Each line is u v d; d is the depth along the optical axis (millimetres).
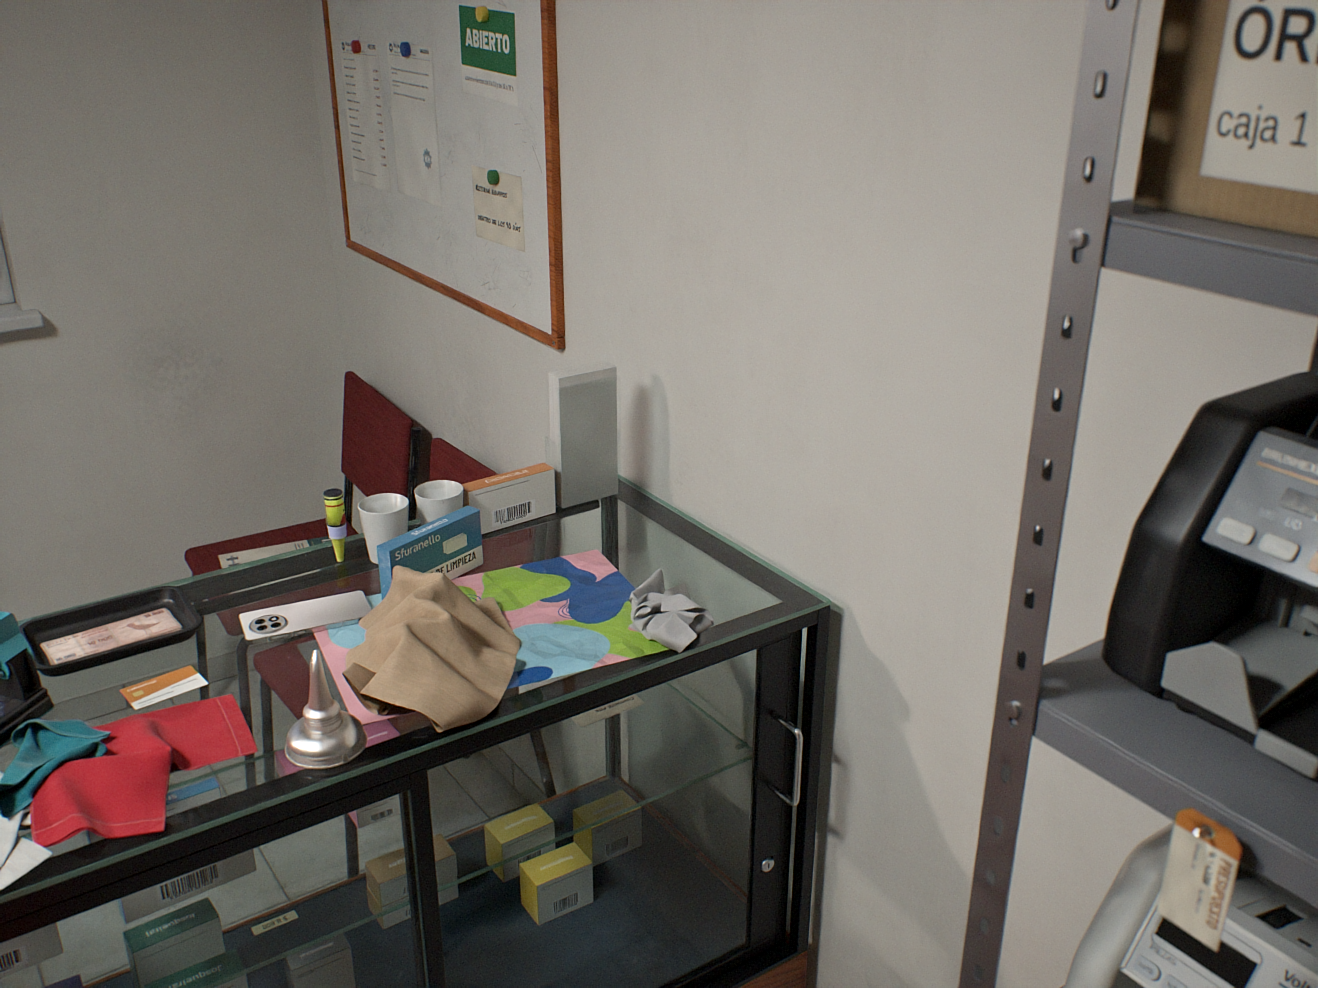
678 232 1819
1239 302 1123
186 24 2689
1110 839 1395
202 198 2828
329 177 2941
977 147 1329
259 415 3075
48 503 2862
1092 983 1019
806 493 1709
